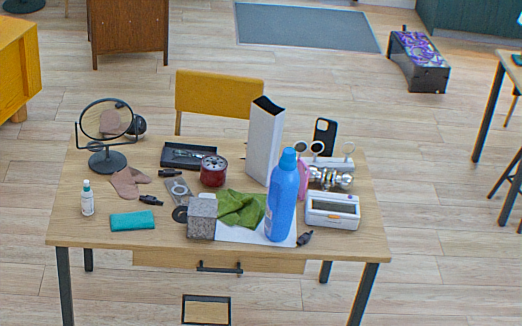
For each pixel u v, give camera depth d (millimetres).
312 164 2726
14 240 3624
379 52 4954
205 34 5201
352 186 2656
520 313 3050
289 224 2390
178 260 2505
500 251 3375
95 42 4709
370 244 2415
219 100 3239
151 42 4747
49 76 4819
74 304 3285
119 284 3367
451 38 5152
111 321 3199
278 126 2510
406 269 3331
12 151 4193
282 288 3293
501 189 3748
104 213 2602
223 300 3254
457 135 4159
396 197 3739
